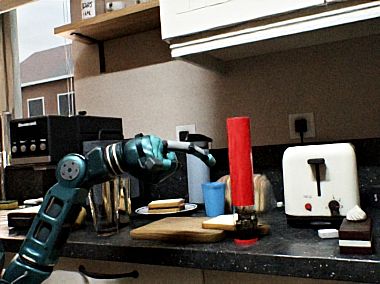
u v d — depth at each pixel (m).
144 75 1.579
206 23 1.037
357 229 0.680
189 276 0.810
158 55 1.548
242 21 0.992
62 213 0.707
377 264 0.630
